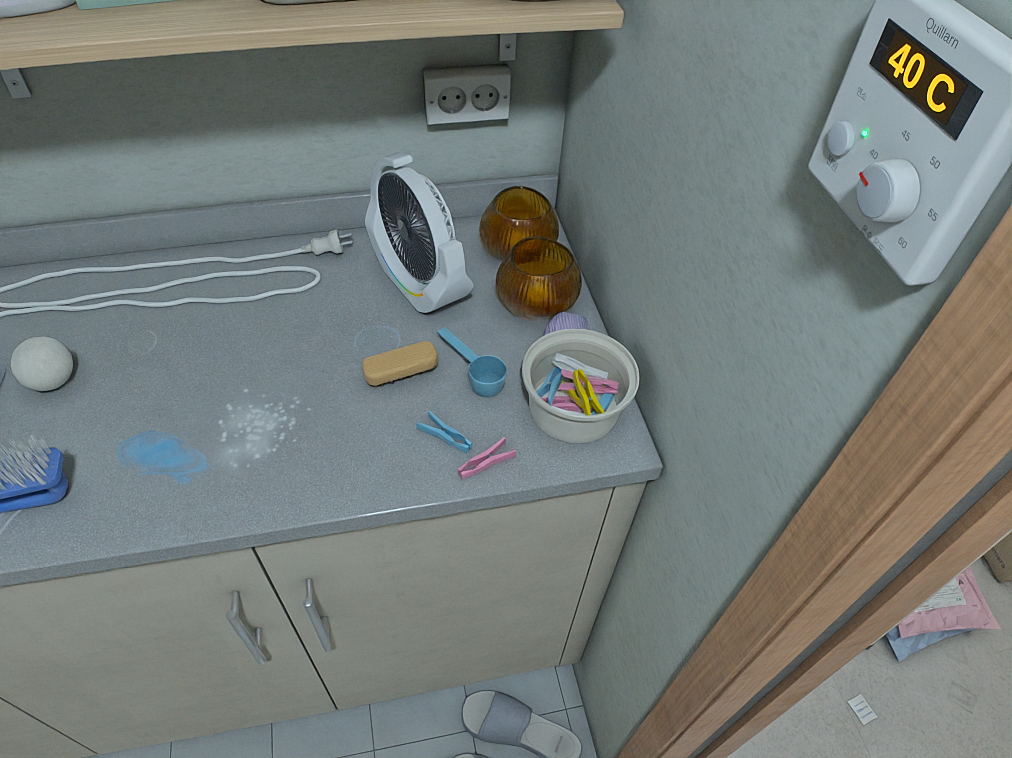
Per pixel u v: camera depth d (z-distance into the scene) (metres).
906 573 0.587
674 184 0.707
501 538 0.928
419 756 1.385
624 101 0.804
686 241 0.699
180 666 1.029
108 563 0.736
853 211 0.418
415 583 0.977
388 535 0.858
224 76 0.885
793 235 0.521
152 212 1.003
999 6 0.325
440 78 0.920
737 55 0.559
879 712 1.473
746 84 0.553
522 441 0.845
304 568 0.877
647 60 0.727
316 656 1.106
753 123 0.551
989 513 0.494
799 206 0.508
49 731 1.126
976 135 0.324
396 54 0.913
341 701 1.301
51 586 0.786
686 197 0.685
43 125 0.878
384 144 1.008
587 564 1.054
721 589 0.726
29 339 0.831
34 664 0.928
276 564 0.855
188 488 0.783
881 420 0.437
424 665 1.243
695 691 0.804
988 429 0.384
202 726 1.253
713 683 0.750
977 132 0.323
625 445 0.848
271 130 0.955
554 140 1.064
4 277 0.990
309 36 0.661
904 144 0.370
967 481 0.436
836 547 0.501
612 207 0.893
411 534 0.868
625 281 0.884
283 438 0.832
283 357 0.914
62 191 0.952
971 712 1.477
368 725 1.418
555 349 0.878
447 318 0.973
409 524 0.848
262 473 0.800
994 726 1.459
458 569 0.972
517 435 0.851
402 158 0.878
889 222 0.390
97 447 0.812
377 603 1.001
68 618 0.850
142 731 1.212
